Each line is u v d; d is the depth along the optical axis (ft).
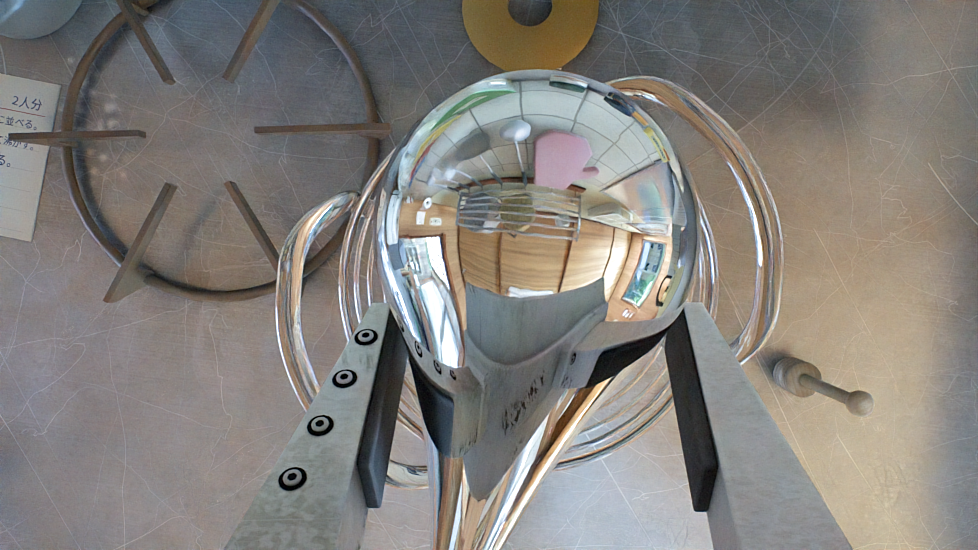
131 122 1.586
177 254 1.584
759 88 1.517
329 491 0.321
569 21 1.505
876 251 1.509
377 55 1.556
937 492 1.509
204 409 1.585
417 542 1.565
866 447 1.515
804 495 0.312
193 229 1.581
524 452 0.341
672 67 1.525
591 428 1.088
